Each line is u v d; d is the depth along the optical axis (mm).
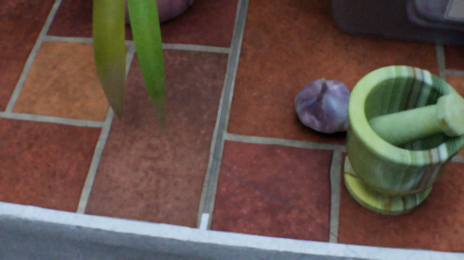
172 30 651
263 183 533
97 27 485
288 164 545
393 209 503
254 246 499
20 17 673
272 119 576
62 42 645
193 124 574
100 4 486
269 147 556
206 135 566
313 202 521
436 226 503
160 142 562
